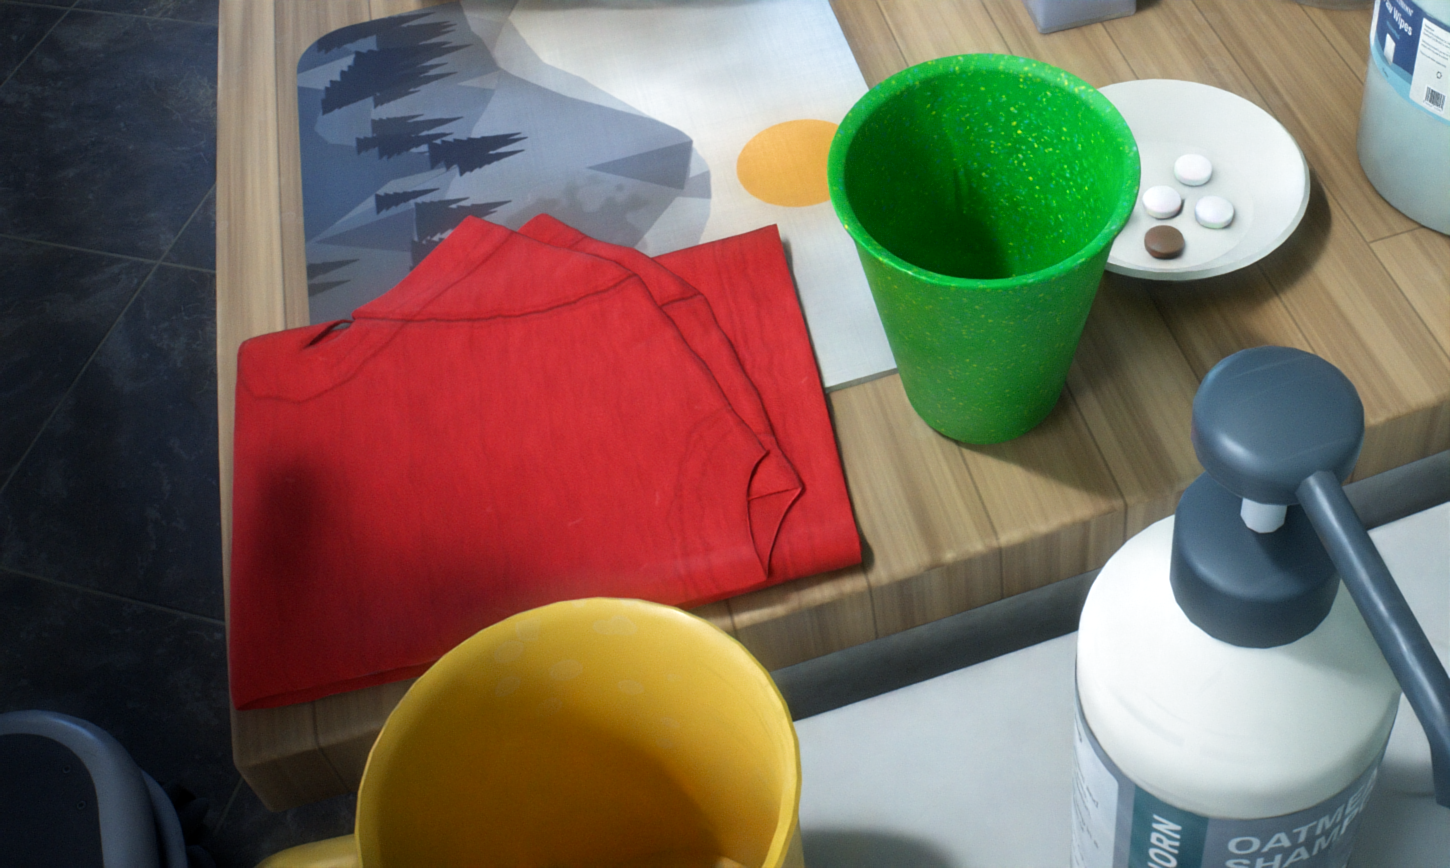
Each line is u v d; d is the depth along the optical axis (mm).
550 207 585
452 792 377
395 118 620
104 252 1806
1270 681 327
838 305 551
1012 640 530
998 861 451
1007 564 493
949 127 489
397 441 495
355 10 675
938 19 670
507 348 524
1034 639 535
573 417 503
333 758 438
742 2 673
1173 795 338
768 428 507
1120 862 374
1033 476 503
